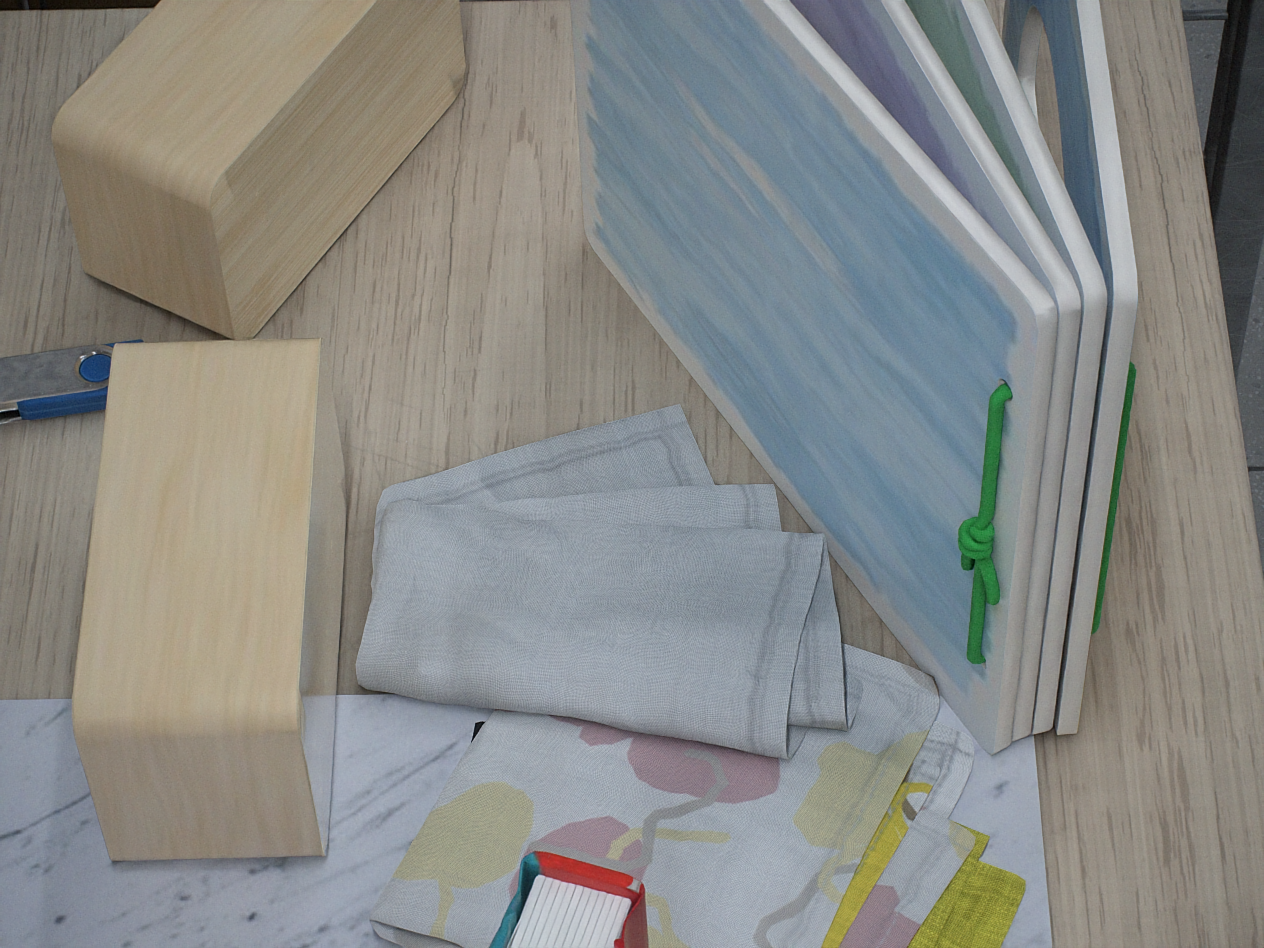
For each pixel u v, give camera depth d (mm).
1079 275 720
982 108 775
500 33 1027
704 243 883
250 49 925
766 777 843
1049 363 729
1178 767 853
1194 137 991
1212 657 874
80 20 1036
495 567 889
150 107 912
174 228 915
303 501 825
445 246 973
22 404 929
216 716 788
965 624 830
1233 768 853
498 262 968
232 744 793
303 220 950
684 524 901
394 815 850
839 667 851
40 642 888
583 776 842
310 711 812
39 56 1027
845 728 850
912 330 780
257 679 791
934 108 761
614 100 898
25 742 867
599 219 953
